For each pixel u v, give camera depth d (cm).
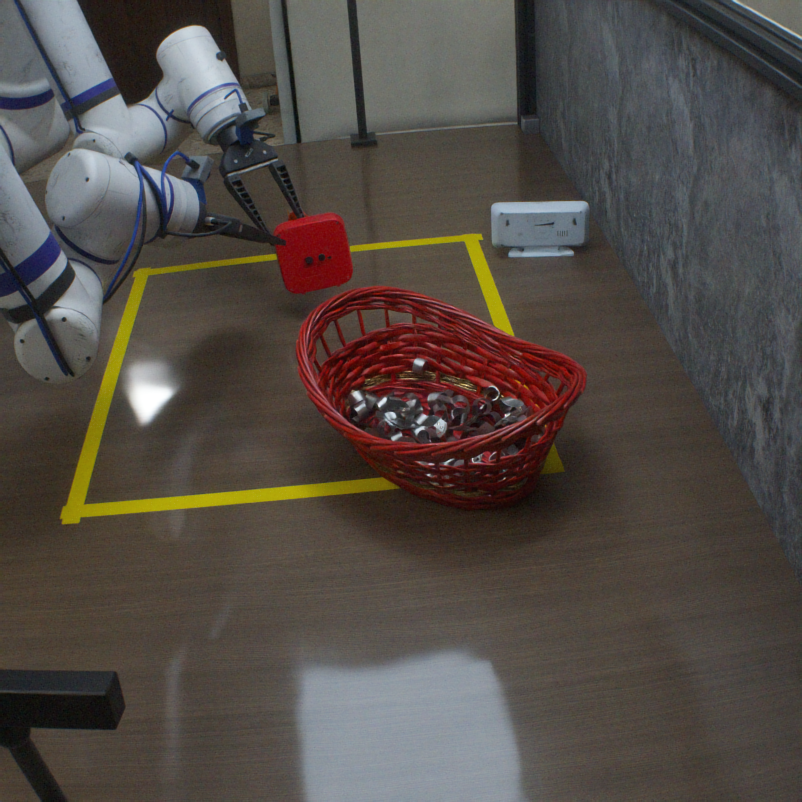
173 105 151.5
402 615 103.3
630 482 118.3
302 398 137.6
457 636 100.3
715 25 98.6
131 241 112.7
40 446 132.4
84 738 91.1
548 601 103.4
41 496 123.2
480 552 110.3
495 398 128.0
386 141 221.3
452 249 172.6
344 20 237.5
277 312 158.2
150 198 114.9
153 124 151.0
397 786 85.6
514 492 114.1
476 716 91.7
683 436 124.9
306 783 86.4
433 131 225.0
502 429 103.6
